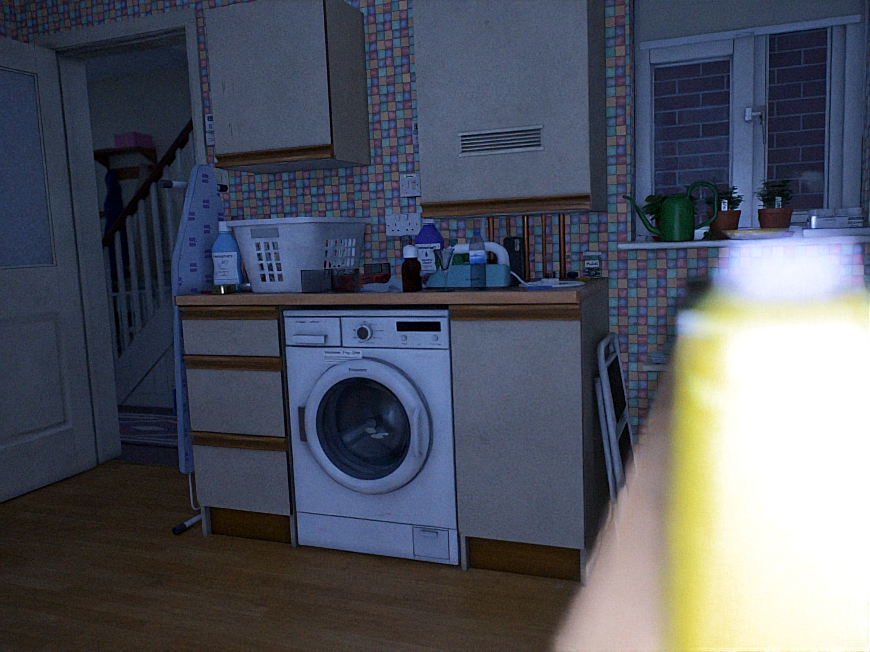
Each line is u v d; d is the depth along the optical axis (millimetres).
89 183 3608
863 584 180
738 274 297
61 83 3438
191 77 3111
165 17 3116
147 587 2313
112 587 2323
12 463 3191
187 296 2544
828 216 2269
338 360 2402
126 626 2079
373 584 2270
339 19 2632
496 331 2176
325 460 2417
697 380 680
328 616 2088
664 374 844
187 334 2588
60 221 3403
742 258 294
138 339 4896
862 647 180
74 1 3301
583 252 2537
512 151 2290
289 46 2591
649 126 2627
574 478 2147
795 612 186
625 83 2505
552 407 2144
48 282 3348
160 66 5456
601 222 2592
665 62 2600
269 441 2509
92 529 2813
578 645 298
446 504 2328
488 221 2659
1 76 3144
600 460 2449
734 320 204
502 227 2723
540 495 2192
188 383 2614
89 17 3282
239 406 2547
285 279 2466
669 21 2496
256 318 2467
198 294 2577
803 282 278
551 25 2202
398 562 2417
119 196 5824
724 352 201
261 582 2315
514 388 2179
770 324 204
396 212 2869
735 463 197
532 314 2137
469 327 2205
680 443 570
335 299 2335
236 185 3117
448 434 2294
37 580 2394
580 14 2169
